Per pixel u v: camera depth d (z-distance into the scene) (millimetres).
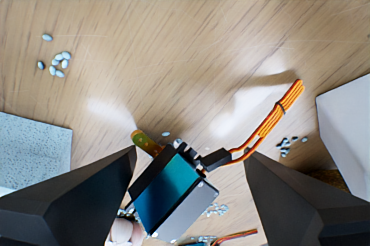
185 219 116
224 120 145
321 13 99
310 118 150
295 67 120
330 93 130
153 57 110
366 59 119
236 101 134
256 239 330
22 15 87
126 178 124
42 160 116
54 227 67
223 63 116
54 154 124
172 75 118
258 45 110
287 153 176
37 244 70
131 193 135
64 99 122
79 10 90
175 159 129
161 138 151
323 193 73
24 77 109
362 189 104
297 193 75
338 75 126
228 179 195
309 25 103
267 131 124
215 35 105
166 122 142
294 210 77
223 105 136
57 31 95
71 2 87
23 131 123
